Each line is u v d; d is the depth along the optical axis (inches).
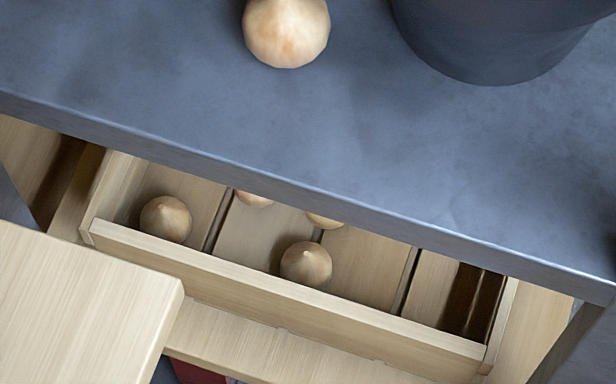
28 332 19.14
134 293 19.39
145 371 19.00
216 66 21.81
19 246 19.68
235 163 21.12
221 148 21.21
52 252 19.64
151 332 19.15
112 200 35.05
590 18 18.13
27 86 21.65
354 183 20.97
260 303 34.33
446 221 20.71
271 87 21.66
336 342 35.36
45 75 21.73
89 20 22.16
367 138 21.29
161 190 37.57
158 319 19.23
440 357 33.20
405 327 32.62
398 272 36.60
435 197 20.88
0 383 18.83
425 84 21.69
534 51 19.92
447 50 20.48
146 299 19.35
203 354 35.95
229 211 37.32
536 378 28.67
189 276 34.27
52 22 22.14
